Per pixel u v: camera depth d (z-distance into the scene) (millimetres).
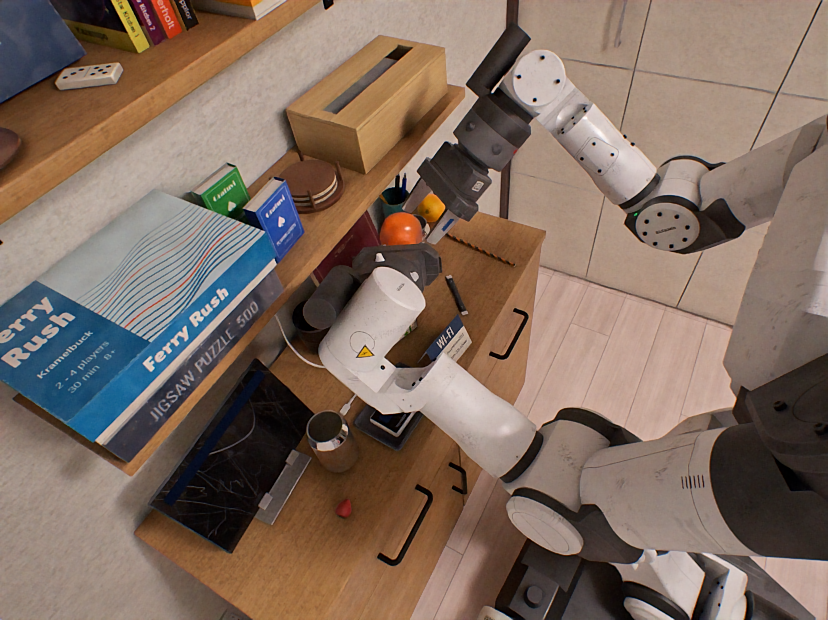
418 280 647
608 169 705
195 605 1089
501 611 1341
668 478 397
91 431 488
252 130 793
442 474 1096
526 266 1123
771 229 449
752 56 1277
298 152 795
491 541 1534
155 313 536
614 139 694
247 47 499
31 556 705
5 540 664
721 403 1741
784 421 316
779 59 1255
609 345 1917
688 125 1468
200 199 673
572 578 1286
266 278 633
